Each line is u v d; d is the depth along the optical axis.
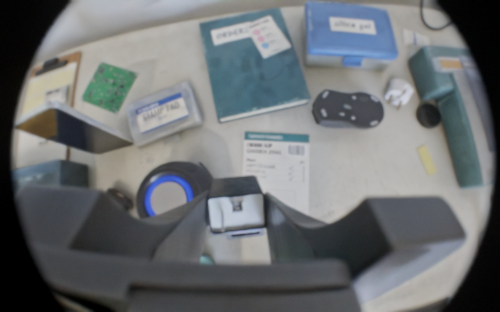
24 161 0.335
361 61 0.323
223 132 0.340
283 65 0.336
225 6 0.399
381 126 0.337
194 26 0.377
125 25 0.396
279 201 0.116
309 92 0.349
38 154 0.336
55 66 0.363
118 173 0.331
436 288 0.288
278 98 0.326
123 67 0.365
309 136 0.336
